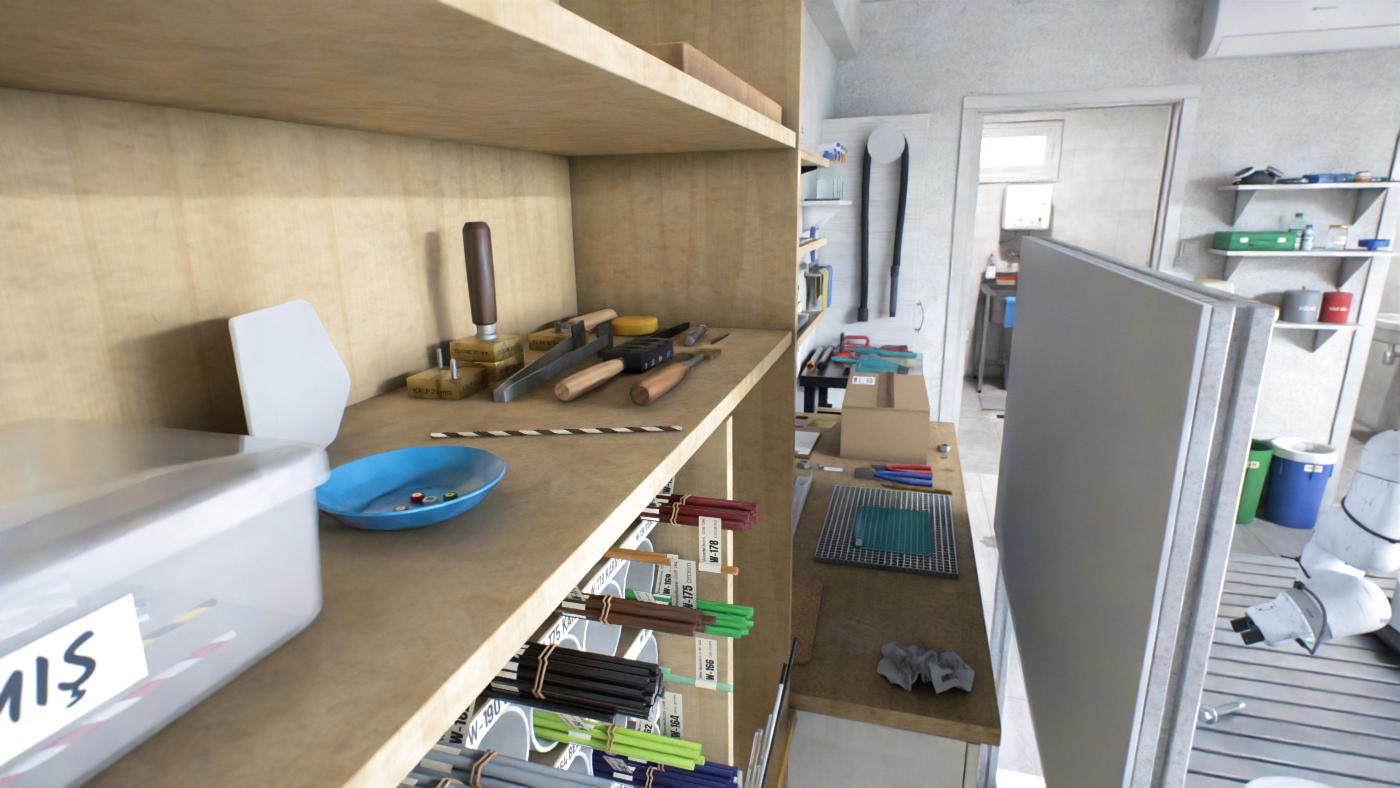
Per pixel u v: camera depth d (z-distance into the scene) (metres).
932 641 1.208
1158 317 0.616
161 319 0.451
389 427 0.543
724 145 0.812
